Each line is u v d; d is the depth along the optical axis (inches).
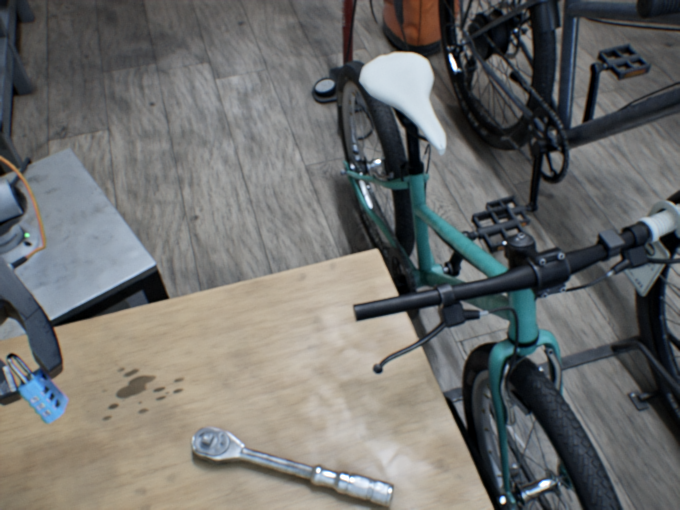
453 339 61.14
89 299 41.55
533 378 36.77
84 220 46.00
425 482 30.72
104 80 89.10
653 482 52.11
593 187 74.09
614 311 62.94
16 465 31.56
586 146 78.70
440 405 33.29
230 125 82.35
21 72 84.69
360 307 30.44
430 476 30.90
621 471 52.73
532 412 37.32
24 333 39.91
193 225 71.18
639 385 57.73
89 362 35.25
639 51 91.70
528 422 55.61
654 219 32.89
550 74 61.13
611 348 59.86
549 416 34.94
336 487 29.86
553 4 58.13
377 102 53.42
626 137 79.67
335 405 33.38
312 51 92.95
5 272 21.34
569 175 75.44
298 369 34.78
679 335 61.05
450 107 84.06
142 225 71.30
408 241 56.80
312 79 88.52
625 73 57.69
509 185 74.51
